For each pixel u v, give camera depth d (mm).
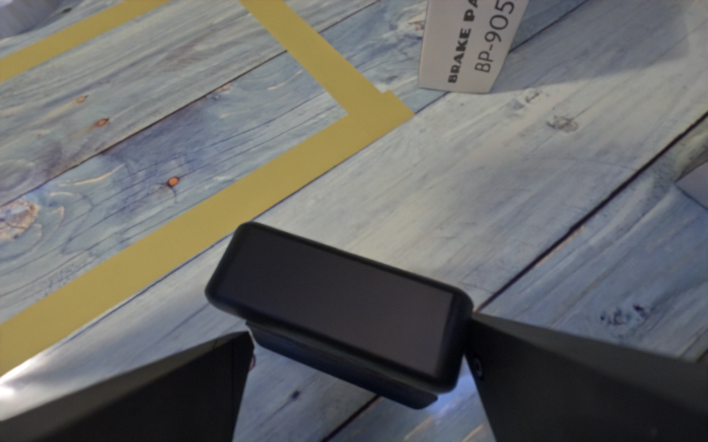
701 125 237
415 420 174
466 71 242
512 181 228
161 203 238
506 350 83
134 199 241
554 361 62
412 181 233
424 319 102
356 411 178
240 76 285
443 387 96
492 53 225
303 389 183
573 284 197
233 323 200
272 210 230
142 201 240
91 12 335
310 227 223
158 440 66
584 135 239
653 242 205
